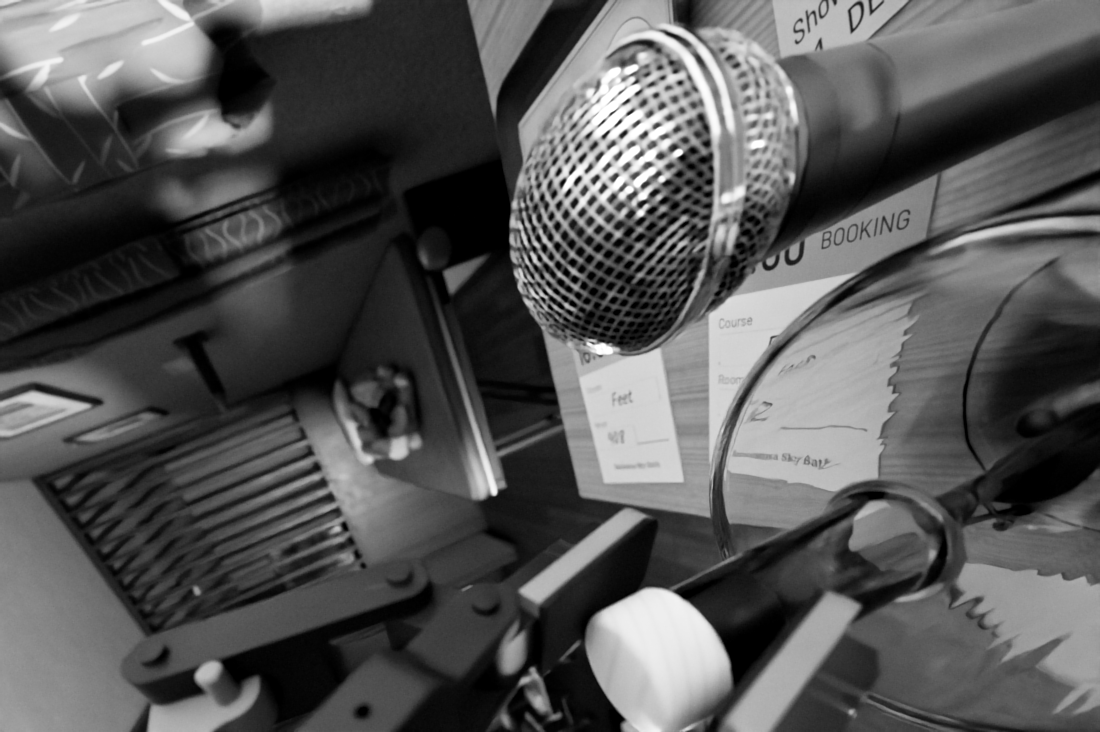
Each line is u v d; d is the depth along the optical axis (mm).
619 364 345
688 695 81
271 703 91
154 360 1413
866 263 189
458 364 1151
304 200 729
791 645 72
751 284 234
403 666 71
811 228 108
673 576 1673
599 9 242
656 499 374
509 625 81
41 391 1233
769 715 65
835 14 168
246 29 437
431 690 67
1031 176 145
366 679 70
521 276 104
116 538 2804
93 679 2328
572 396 419
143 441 2685
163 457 2739
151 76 393
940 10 147
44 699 1964
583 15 251
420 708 66
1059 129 137
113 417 1930
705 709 84
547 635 90
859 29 164
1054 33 105
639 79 80
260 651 85
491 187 1012
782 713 64
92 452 2539
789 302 222
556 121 88
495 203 1024
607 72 83
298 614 88
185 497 5261
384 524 3231
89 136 425
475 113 795
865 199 109
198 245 712
